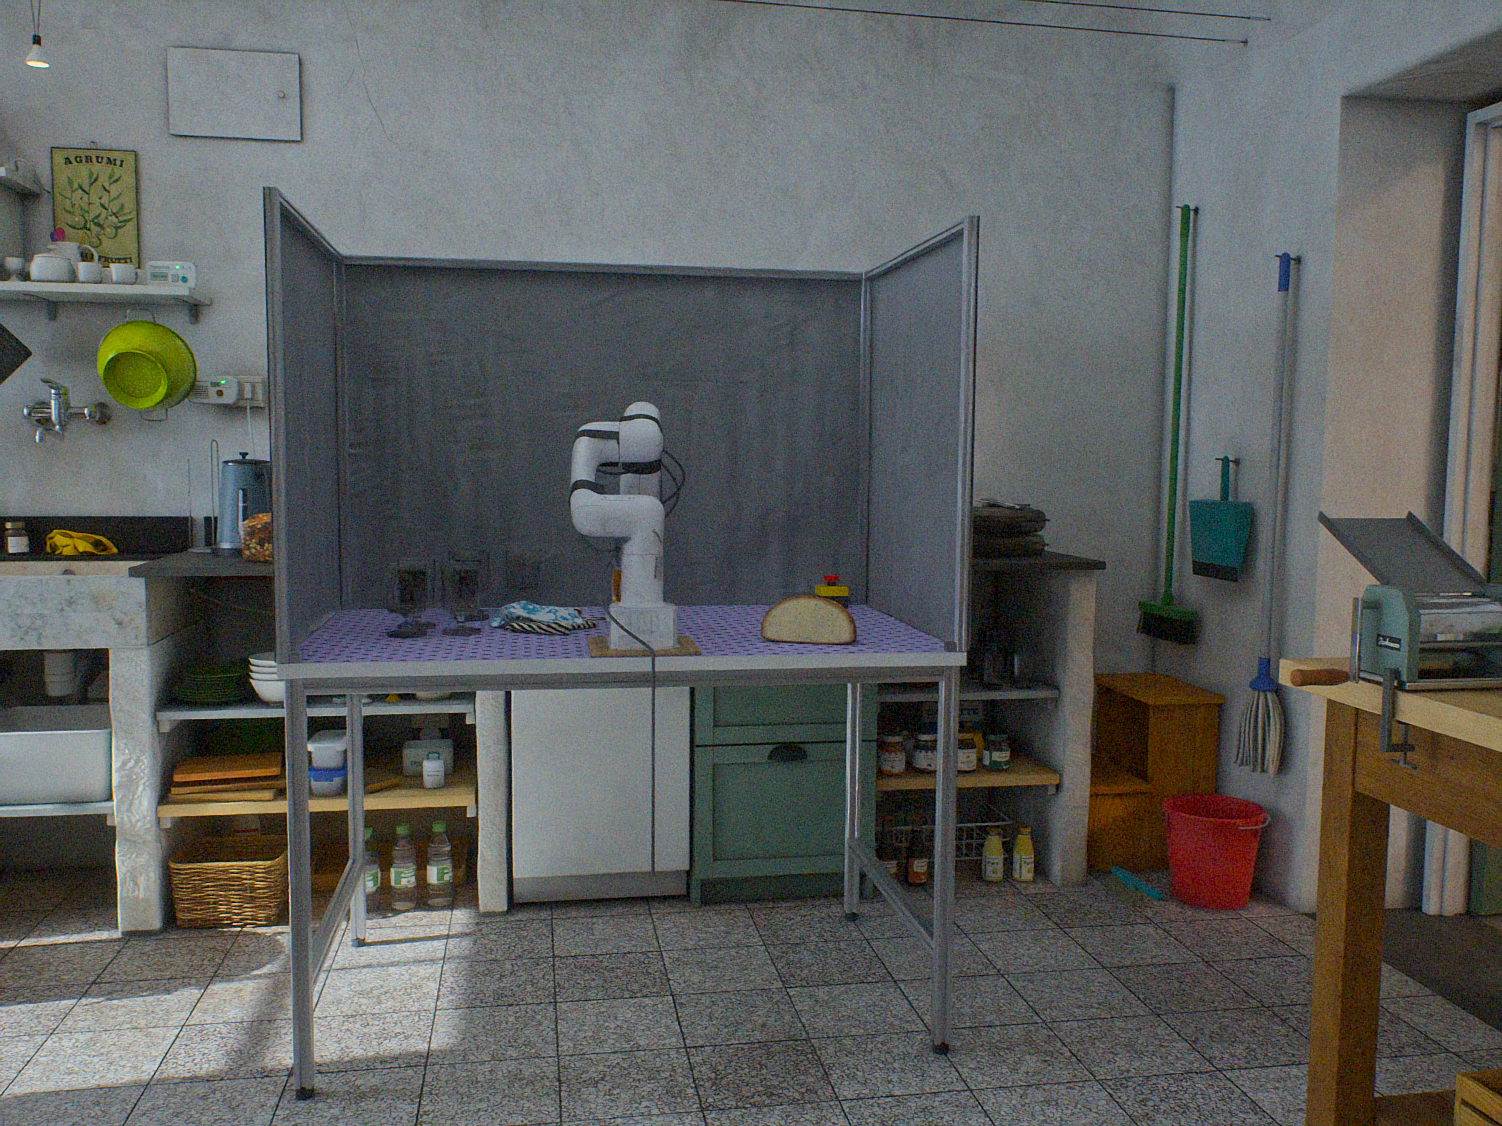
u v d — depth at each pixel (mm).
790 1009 2720
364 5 3507
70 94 3423
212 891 3130
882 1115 2287
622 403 3072
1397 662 1736
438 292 2980
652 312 3067
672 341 3077
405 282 2964
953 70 3816
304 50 3511
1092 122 3905
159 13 3437
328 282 2867
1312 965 2981
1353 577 3260
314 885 3415
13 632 2977
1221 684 3691
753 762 3290
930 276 2664
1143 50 3843
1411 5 2879
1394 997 2808
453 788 3272
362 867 3014
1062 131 3891
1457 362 3203
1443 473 3277
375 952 3009
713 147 3721
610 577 3102
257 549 3117
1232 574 3520
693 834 3301
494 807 3221
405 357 2979
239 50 3486
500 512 3049
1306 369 3276
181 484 3559
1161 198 3964
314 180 3545
